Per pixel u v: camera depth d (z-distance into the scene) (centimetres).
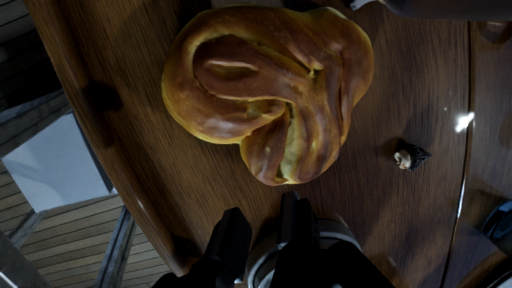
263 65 15.8
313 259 9.8
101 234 107.2
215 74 15.7
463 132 26.4
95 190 72.0
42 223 100.4
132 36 18.3
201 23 15.3
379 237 30.4
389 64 22.0
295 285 8.5
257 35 15.9
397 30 20.9
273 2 18.9
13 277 26.5
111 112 20.2
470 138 27.1
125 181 20.6
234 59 15.5
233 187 24.5
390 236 30.8
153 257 116.2
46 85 80.3
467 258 37.8
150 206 23.0
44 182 68.1
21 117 34.3
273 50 16.5
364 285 7.3
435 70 22.9
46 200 70.4
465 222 33.2
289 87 16.8
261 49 15.8
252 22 15.6
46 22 15.0
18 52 74.1
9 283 25.9
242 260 13.3
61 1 16.3
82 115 18.0
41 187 68.5
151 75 19.7
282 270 9.4
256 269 26.2
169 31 18.7
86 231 105.4
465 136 26.7
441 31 21.4
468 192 30.6
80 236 106.0
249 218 26.1
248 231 15.1
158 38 18.7
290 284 8.6
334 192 26.4
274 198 25.6
